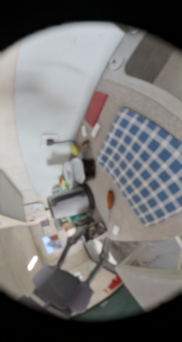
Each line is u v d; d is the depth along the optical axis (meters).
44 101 0.265
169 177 0.149
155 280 0.119
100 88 0.273
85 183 0.477
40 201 1.166
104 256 0.086
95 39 0.102
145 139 0.184
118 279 1.320
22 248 1.601
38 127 0.350
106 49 0.145
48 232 3.470
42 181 0.751
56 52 0.120
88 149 0.415
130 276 0.213
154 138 0.165
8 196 0.452
